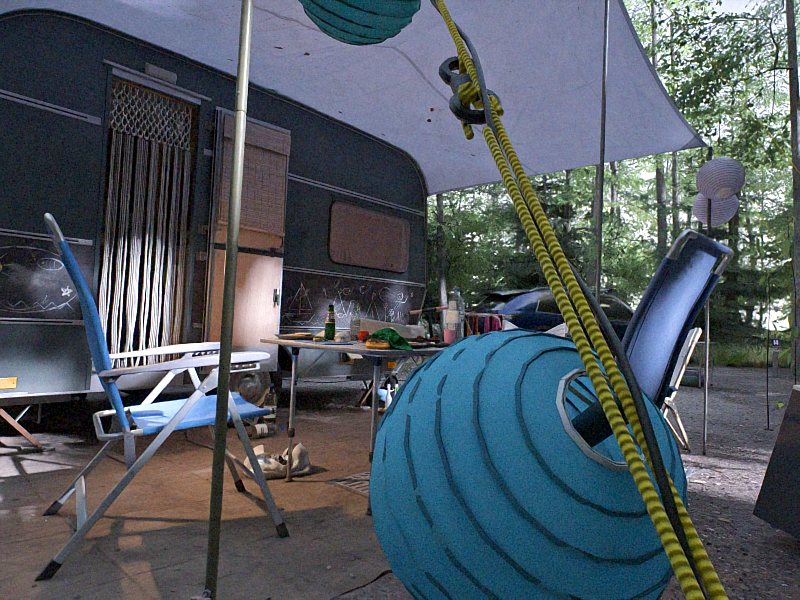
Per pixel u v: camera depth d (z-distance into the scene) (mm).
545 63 3112
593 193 18013
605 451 180
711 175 3481
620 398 121
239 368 3664
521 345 141
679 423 3640
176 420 1783
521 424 121
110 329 4523
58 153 2910
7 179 2741
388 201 4876
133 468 1715
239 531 2003
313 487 2564
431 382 142
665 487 106
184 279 3644
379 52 3196
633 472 109
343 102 3897
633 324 1618
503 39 2994
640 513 117
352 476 2748
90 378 3035
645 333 1693
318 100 3954
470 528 118
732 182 3443
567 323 130
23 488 2360
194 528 2014
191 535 1950
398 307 4991
